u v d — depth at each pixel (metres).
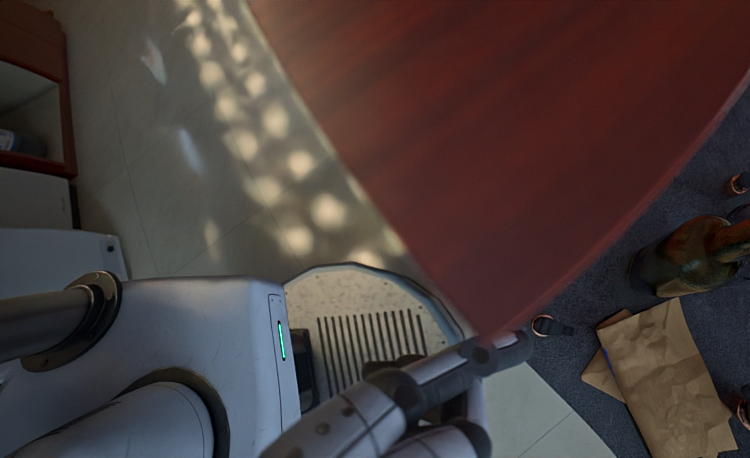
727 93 0.088
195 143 1.587
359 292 1.042
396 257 1.335
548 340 0.436
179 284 0.379
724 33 0.097
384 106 0.092
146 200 1.448
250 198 1.456
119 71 1.836
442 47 0.099
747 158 0.531
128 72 1.826
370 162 0.085
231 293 0.376
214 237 1.371
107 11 2.113
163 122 1.650
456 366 0.171
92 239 1.197
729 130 0.557
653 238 0.490
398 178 0.083
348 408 0.129
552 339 0.436
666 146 0.083
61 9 2.177
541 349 0.431
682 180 0.526
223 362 0.335
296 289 1.044
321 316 1.004
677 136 0.084
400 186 0.082
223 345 0.344
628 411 0.377
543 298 0.070
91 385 0.328
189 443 0.277
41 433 0.316
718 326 0.416
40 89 1.660
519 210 0.078
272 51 0.102
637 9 0.102
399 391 0.146
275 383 0.338
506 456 0.963
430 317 1.002
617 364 0.395
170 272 1.288
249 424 0.305
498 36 0.100
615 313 0.446
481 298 0.070
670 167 0.080
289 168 1.518
